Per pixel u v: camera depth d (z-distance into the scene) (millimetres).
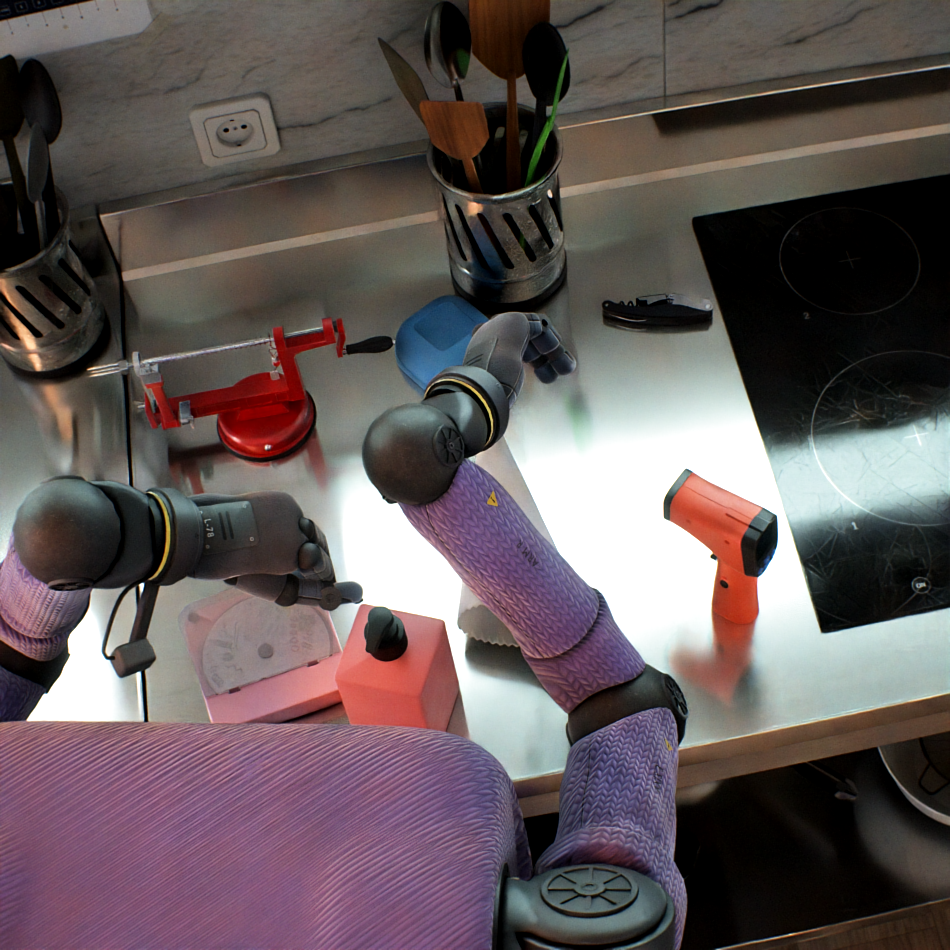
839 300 1748
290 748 1076
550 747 1509
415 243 1854
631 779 1172
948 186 1822
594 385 1724
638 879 1035
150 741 1090
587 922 989
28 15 1579
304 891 1008
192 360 1795
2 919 1008
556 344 1340
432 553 1633
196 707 1566
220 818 1044
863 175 1848
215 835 1037
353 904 992
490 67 1645
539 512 1619
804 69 1803
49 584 1077
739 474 1648
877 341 1714
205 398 1697
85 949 996
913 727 1596
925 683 1505
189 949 991
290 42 1666
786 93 1798
